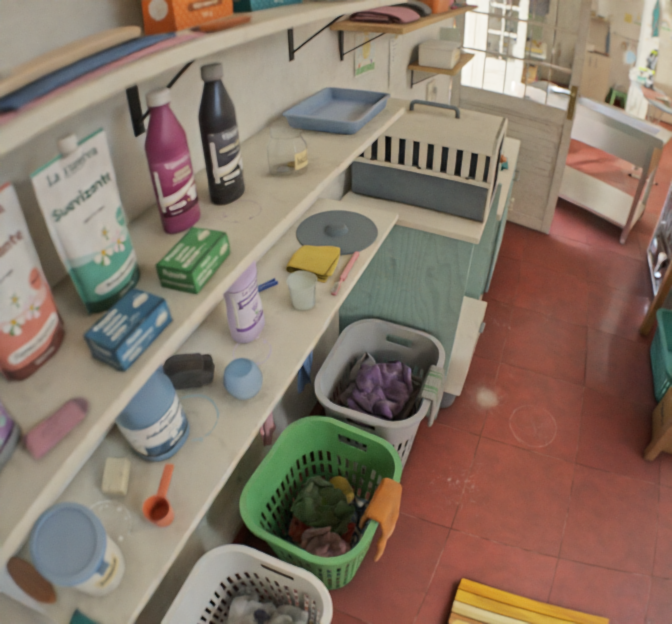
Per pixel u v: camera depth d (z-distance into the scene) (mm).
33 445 391
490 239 1814
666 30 4717
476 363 2195
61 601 538
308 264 1120
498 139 1231
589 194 3199
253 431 802
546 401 2008
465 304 1899
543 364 2173
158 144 581
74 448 406
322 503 1360
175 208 653
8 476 372
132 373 480
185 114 758
